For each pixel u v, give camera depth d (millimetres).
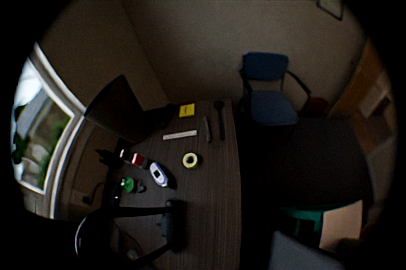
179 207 317
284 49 629
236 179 336
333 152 807
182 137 468
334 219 135
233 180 337
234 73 950
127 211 131
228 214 281
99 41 284
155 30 572
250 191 903
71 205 176
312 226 512
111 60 424
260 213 769
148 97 875
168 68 914
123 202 344
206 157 399
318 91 885
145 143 492
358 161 547
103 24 245
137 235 263
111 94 279
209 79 1031
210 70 941
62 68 138
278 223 667
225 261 192
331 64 518
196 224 278
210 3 406
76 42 148
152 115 597
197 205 313
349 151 694
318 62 587
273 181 897
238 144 1187
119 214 113
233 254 203
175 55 801
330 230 121
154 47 709
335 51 372
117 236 253
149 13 427
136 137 467
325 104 892
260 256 308
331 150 830
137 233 268
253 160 1057
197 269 184
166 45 708
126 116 372
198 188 343
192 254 219
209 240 243
